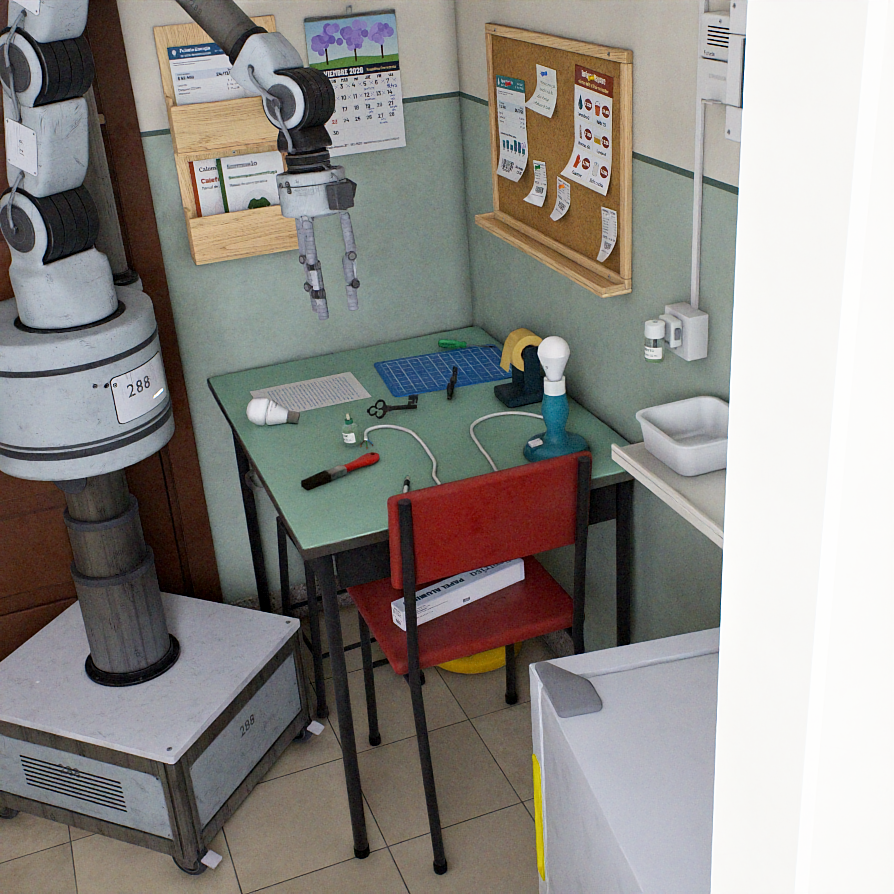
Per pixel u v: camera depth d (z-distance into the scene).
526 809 2.483
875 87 0.189
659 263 2.079
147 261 2.664
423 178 2.840
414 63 2.726
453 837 2.425
